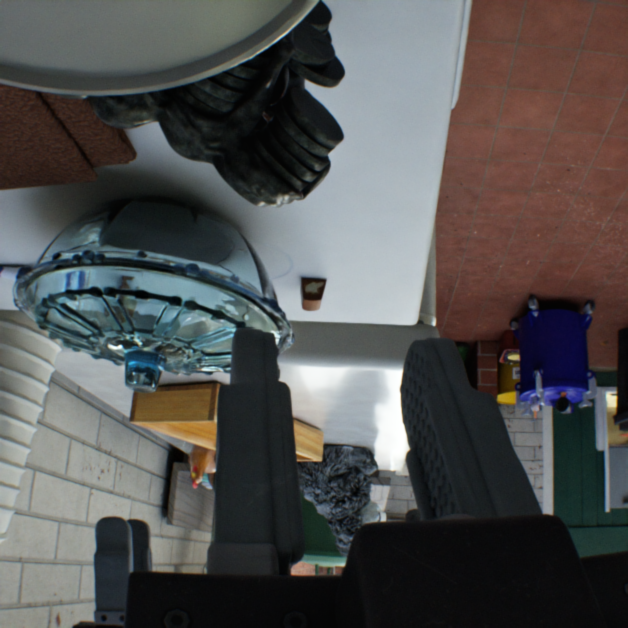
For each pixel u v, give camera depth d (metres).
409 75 0.278
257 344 0.157
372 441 1.131
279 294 0.533
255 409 0.138
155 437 1.511
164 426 0.909
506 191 1.844
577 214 1.916
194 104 0.196
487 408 0.149
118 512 1.279
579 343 2.459
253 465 0.125
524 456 3.204
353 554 0.078
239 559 0.105
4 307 0.614
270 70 0.195
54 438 1.006
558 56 1.294
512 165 1.717
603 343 2.981
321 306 0.551
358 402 0.864
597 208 1.867
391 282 0.494
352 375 0.743
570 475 3.199
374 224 0.411
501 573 0.074
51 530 0.984
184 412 0.816
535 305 2.501
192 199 0.397
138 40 0.116
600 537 3.054
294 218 0.412
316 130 0.201
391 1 0.236
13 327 0.638
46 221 0.434
